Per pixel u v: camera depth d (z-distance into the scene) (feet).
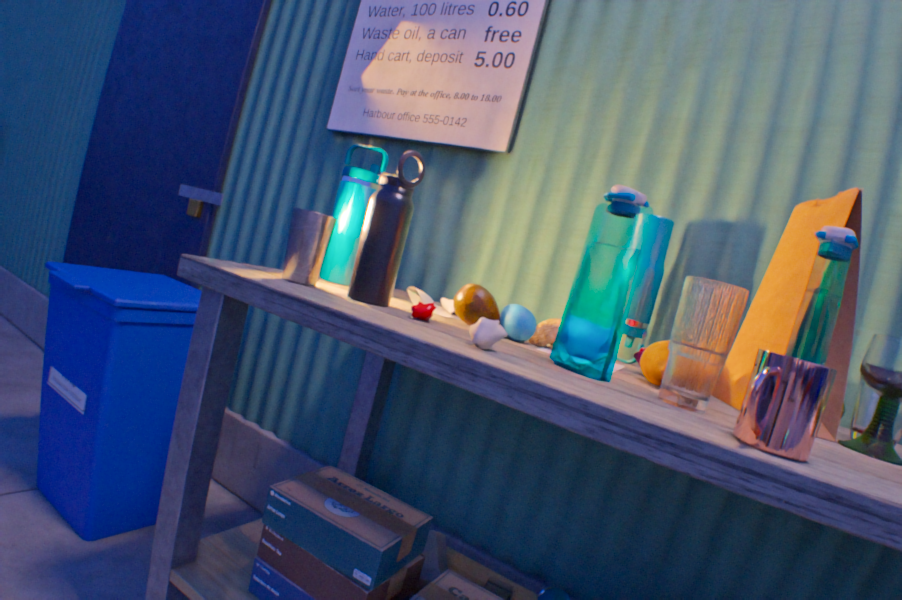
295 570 2.793
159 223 6.327
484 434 4.227
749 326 2.721
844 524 1.370
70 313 4.072
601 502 3.742
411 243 4.621
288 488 2.923
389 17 4.798
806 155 3.212
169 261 6.167
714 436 1.650
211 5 6.174
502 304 4.164
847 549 2.942
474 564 3.918
